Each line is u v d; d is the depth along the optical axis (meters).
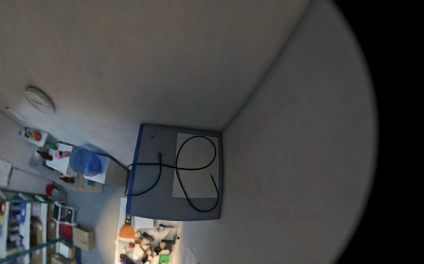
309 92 0.105
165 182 0.493
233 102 0.402
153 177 0.501
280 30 0.115
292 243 0.071
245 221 0.253
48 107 0.501
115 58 0.297
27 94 0.378
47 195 1.602
